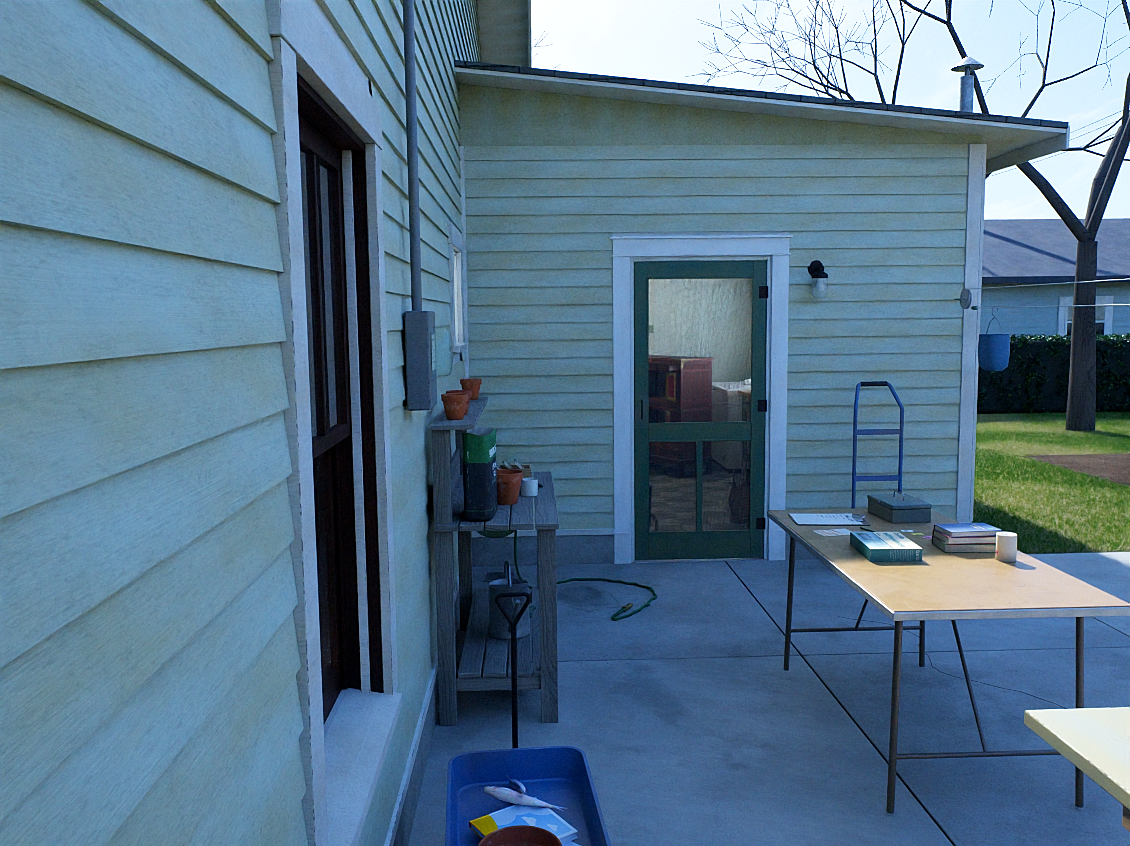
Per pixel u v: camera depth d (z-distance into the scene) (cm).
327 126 213.8
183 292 112.1
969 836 292.7
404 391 305.8
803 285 606.3
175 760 108.0
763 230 600.4
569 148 591.1
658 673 428.9
